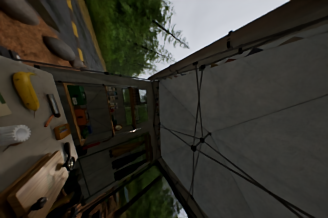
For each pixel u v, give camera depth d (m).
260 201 0.979
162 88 2.278
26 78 0.272
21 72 0.270
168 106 2.248
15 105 0.255
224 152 1.462
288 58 0.621
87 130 1.217
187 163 1.980
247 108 0.994
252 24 0.467
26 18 0.982
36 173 0.245
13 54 0.893
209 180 1.537
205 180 1.584
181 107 2.079
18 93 0.264
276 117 0.839
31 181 0.229
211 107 1.361
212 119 1.508
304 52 0.567
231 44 0.585
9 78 0.250
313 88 0.617
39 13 1.435
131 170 1.792
